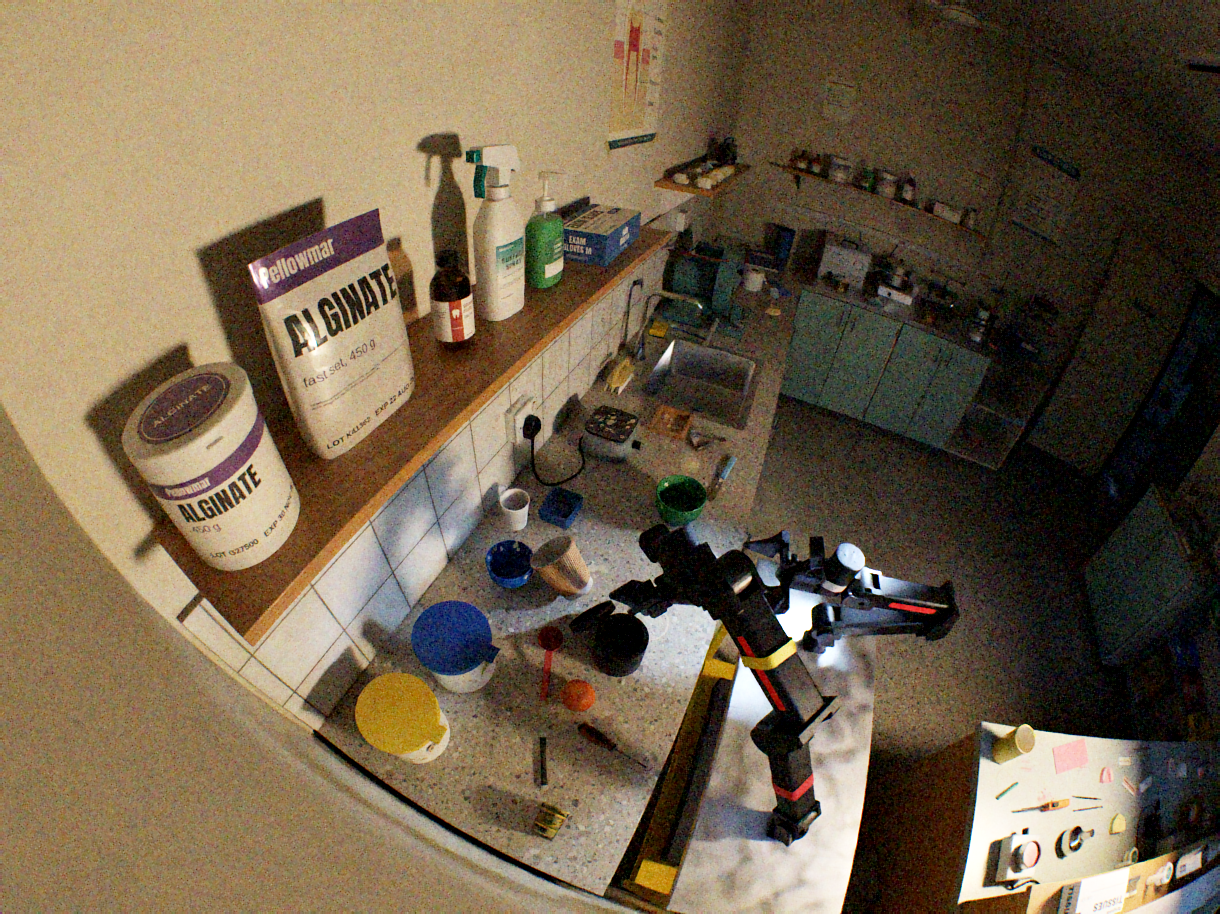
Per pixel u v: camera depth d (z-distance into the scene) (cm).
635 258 97.8
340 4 34.8
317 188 46.0
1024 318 231.5
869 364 265.9
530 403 111.2
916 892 60.0
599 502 121.1
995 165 199.9
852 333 260.3
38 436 22.4
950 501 248.8
